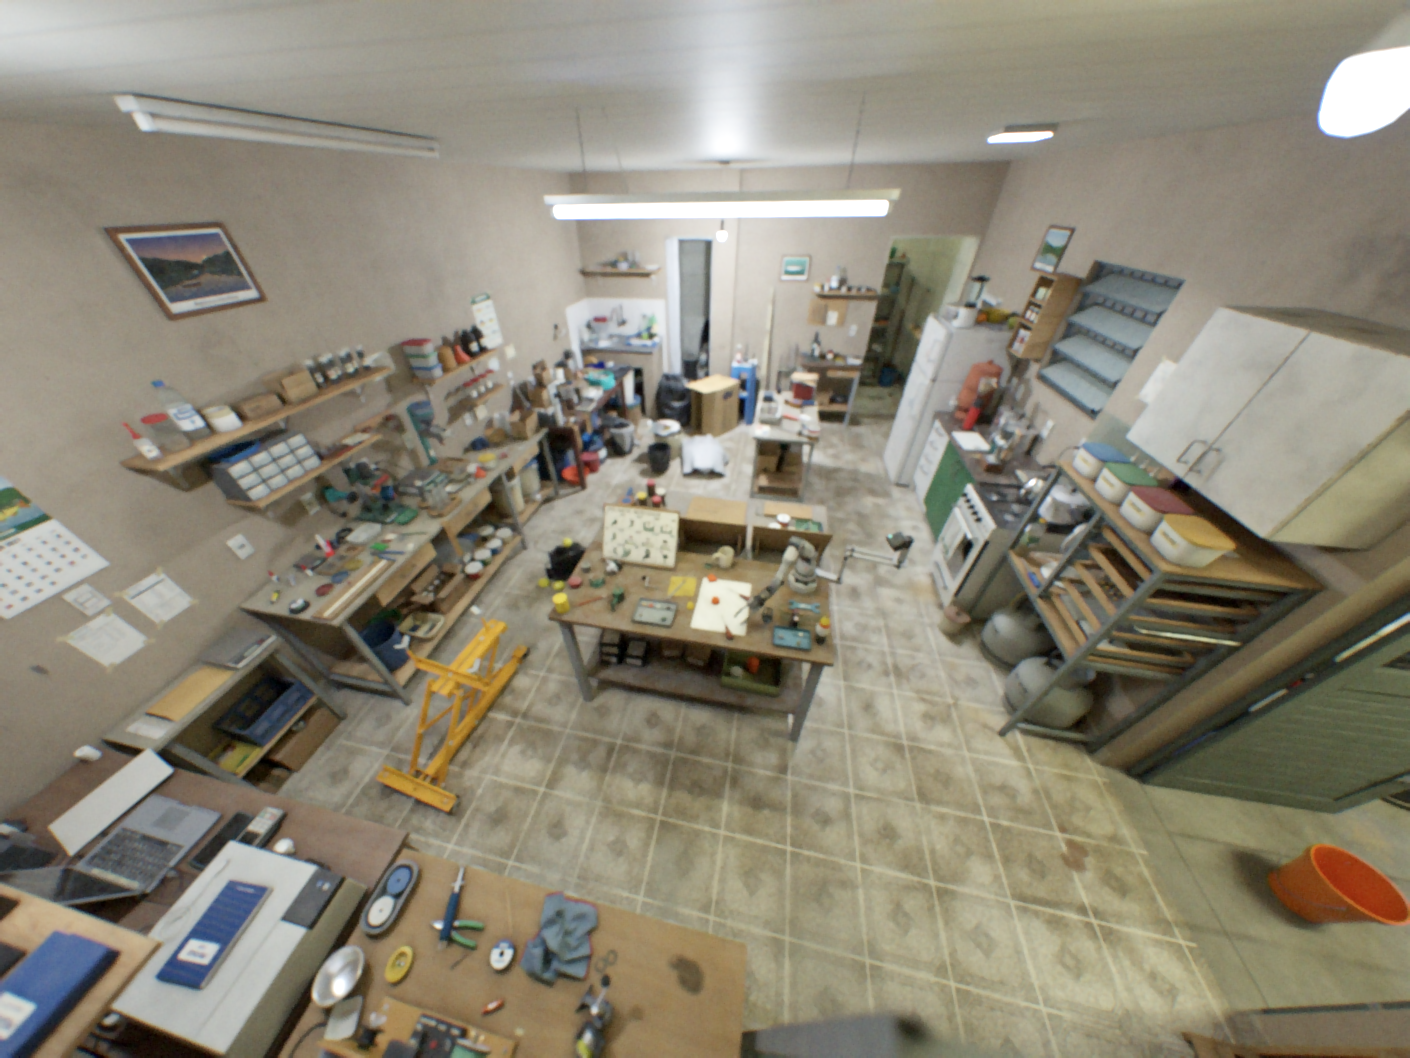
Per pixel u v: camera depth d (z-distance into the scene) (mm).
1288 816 2123
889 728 2500
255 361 2140
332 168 2383
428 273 3105
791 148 2687
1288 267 1737
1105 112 1608
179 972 1093
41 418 1532
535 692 2715
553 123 1629
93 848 1456
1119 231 2660
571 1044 1034
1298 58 963
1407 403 1165
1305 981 1683
